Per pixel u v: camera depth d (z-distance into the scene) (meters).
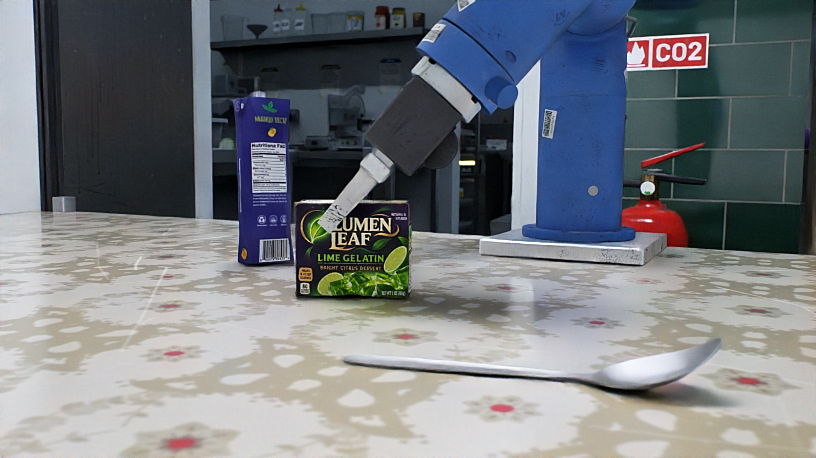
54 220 1.173
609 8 0.713
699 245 1.473
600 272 0.696
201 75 2.058
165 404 0.319
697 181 1.364
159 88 1.866
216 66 5.237
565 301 0.555
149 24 1.825
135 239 0.926
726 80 1.427
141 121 1.817
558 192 0.807
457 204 4.636
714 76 1.436
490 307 0.530
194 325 0.467
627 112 1.511
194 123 2.056
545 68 0.817
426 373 0.368
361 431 0.290
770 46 1.390
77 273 0.662
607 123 0.792
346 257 0.558
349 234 0.555
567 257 0.767
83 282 0.617
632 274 0.686
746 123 1.419
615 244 0.770
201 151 2.074
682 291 0.601
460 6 0.533
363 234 0.554
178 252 0.809
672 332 0.460
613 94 0.792
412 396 0.333
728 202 1.444
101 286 0.599
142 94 1.816
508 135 7.093
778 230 1.410
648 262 0.765
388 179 3.971
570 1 0.525
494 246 0.802
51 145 1.331
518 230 0.906
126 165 1.780
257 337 0.438
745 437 0.288
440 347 0.419
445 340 0.434
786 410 0.319
